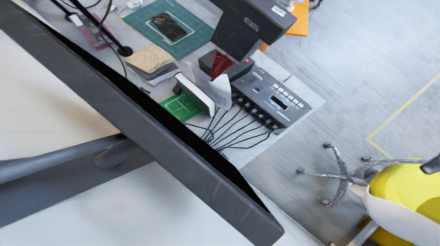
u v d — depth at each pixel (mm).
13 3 110
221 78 371
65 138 183
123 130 98
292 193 1255
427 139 1437
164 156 96
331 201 1267
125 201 164
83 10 375
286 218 1040
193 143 137
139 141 97
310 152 1328
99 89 101
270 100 509
